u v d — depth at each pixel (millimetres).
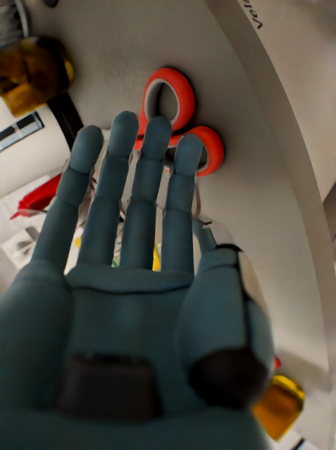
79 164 87
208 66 94
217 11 74
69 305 54
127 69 141
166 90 128
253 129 100
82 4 123
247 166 118
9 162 258
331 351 159
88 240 92
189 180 113
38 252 76
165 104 138
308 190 110
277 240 134
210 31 80
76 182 90
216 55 87
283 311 176
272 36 156
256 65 86
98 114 229
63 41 180
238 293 50
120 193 110
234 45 79
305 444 676
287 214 115
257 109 91
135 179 116
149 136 102
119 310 61
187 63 102
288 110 99
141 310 62
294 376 241
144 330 54
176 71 105
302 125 177
